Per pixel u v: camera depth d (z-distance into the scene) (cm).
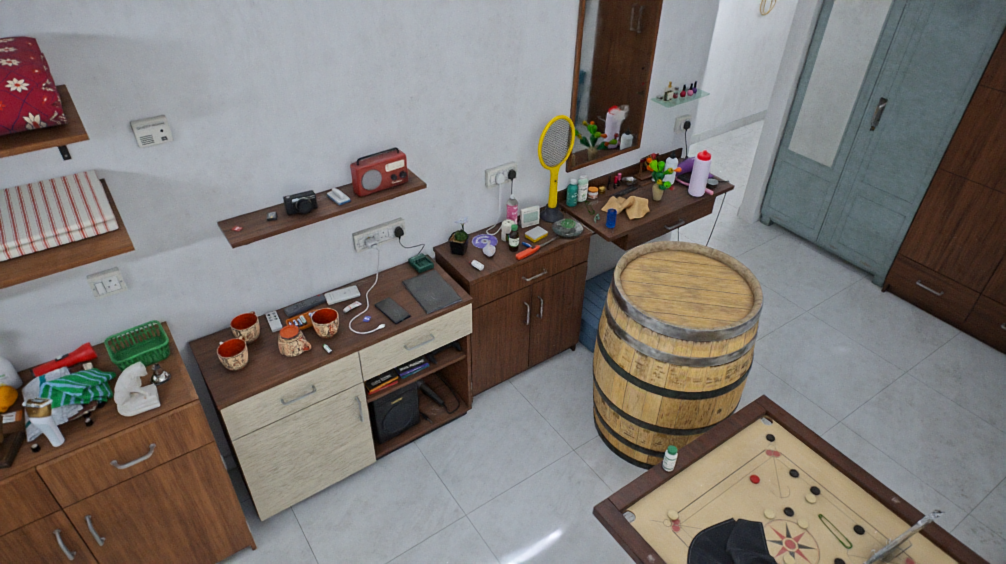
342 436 269.6
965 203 348.2
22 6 172.7
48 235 171.8
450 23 246.4
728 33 519.8
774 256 434.2
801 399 334.0
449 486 290.0
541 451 305.7
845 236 413.2
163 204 219.1
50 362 217.4
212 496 234.3
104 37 186.1
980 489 293.7
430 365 287.9
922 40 340.9
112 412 206.6
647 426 276.9
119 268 221.7
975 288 358.5
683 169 352.6
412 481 291.8
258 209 239.8
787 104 412.5
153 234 222.3
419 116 259.3
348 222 265.5
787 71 403.7
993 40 316.2
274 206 241.7
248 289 254.5
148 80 197.9
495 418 321.0
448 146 275.2
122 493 211.2
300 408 247.8
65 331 222.2
